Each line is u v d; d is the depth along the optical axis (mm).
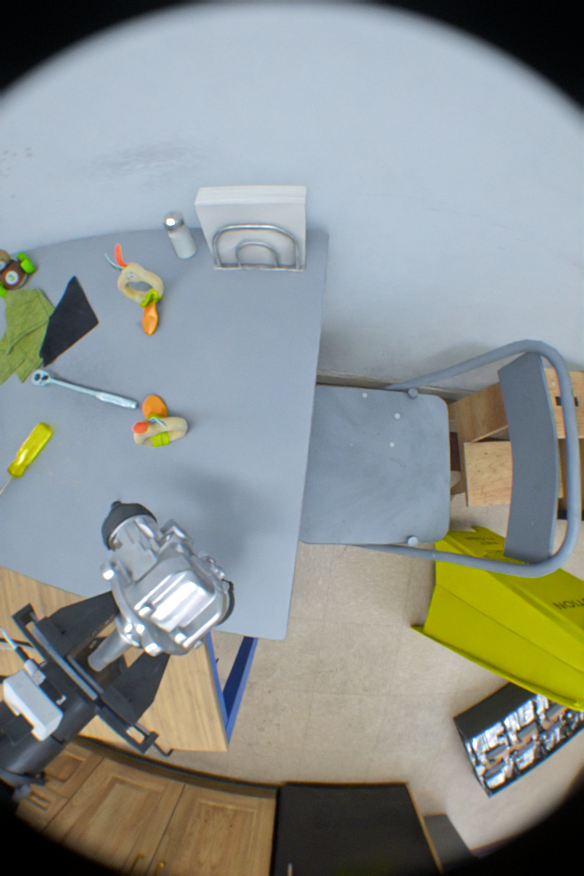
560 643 398
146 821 633
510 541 487
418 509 679
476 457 890
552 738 798
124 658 429
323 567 1104
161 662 225
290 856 557
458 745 955
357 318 748
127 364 452
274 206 344
